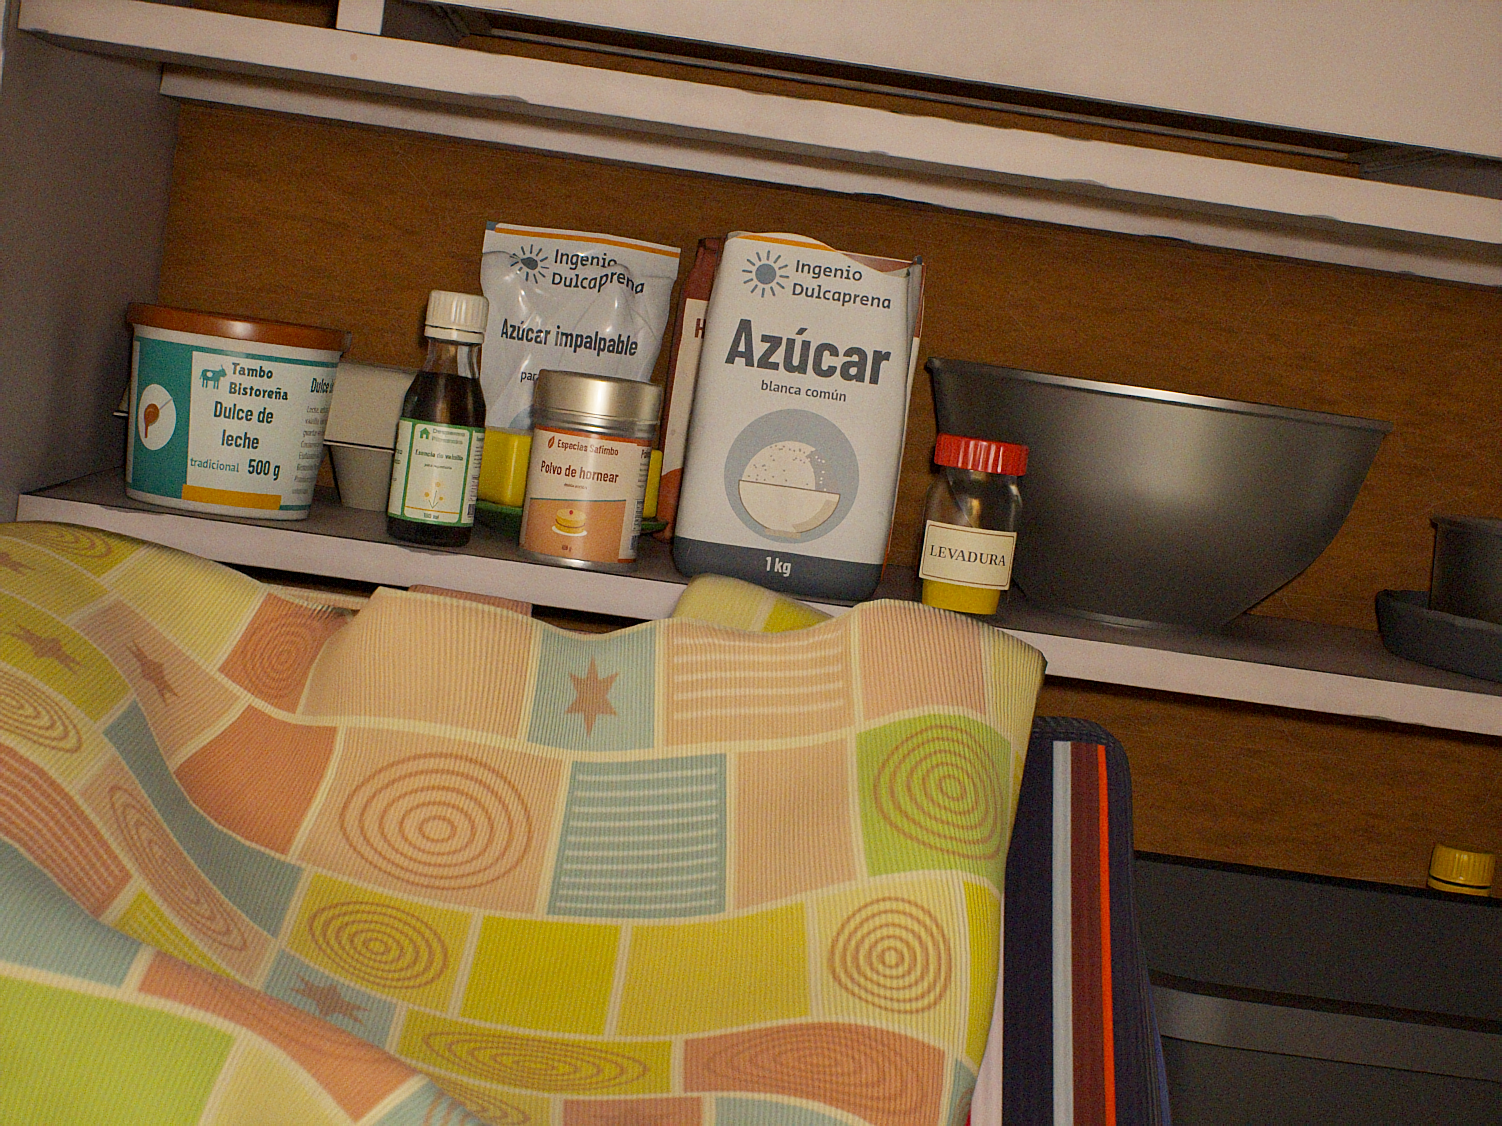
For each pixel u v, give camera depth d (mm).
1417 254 1444
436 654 908
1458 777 1539
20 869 721
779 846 901
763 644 929
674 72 1489
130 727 852
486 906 898
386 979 846
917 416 1510
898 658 931
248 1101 678
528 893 904
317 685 924
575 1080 809
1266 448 1276
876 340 1246
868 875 879
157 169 1438
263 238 1489
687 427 1426
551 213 1493
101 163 1294
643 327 1464
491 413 1456
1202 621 1343
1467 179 1299
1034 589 1357
